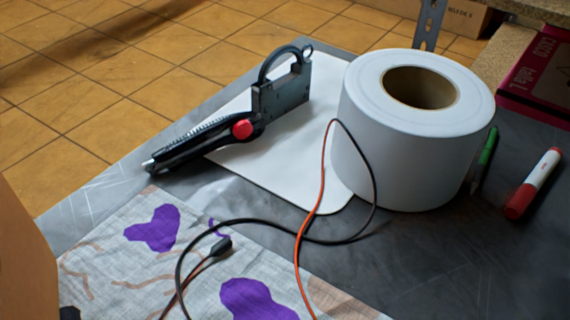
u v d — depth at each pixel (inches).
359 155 18.62
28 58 92.79
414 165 17.57
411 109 17.53
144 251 17.52
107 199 19.45
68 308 15.68
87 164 70.91
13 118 78.54
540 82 35.52
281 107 23.37
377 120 17.05
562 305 16.44
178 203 19.35
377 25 108.14
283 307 16.02
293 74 23.30
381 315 15.93
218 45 98.77
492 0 25.02
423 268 17.45
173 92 85.57
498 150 22.63
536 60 37.99
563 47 39.87
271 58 21.23
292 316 15.77
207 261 17.29
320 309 16.00
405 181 18.20
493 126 24.03
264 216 19.07
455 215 19.44
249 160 21.33
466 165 18.62
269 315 15.75
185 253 17.52
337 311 15.97
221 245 17.32
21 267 12.96
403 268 17.42
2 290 11.27
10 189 14.00
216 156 21.45
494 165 21.82
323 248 17.98
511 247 18.30
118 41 98.77
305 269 17.25
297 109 24.32
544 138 23.45
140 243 17.78
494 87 48.52
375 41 102.43
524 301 16.53
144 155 21.51
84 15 107.25
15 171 69.27
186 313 15.52
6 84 85.88
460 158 17.77
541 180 20.31
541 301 16.54
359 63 19.67
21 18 105.39
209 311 15.81
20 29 101.56
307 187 20.20
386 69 19.45
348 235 18.49
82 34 100.60
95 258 17.20
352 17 110.75
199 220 18.71
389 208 19.39
